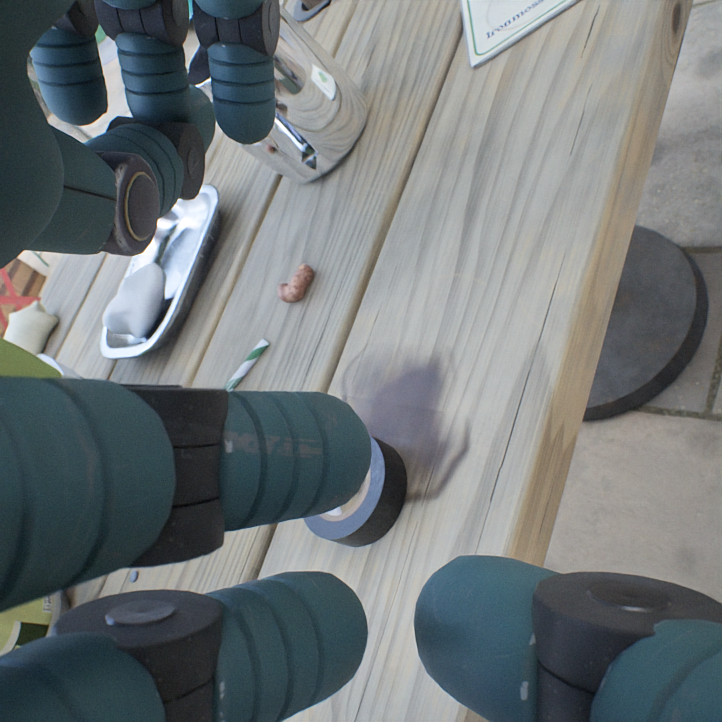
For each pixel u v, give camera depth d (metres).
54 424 0.070
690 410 0.950
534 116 0.342
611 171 0.294
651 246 1.048
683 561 0.869
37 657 0.080
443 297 0.329
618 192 0.294
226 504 0.098
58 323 0.699
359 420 0.122
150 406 0.087
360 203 0.415
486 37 0.397
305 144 0.430
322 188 0.455
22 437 0.065
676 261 1.010
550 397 0.265
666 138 1.183
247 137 0.248
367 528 0.279
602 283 0.289
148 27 0.224
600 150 0.303
